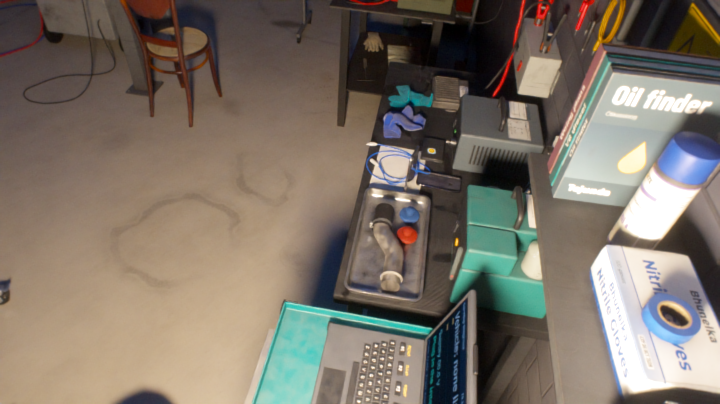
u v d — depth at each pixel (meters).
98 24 3.620
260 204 2.810
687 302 0.654
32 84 3.524
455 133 1.765
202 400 2.010
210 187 2.885
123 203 2.756
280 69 3.854
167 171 2.961
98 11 3.594
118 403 1.982
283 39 4.200
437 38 2.819
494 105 1.727
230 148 3.144
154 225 2.655
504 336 1.850
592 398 0.622
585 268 0.771
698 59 0.757
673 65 0.739
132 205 2.749
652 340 0.610
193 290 2.379
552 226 0.831
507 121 1.663
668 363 0.589
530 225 1.227
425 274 1.397
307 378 1.141
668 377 0.577
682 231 0.836
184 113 3.380
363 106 3.559
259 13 4.525
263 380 1.131
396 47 3.605
